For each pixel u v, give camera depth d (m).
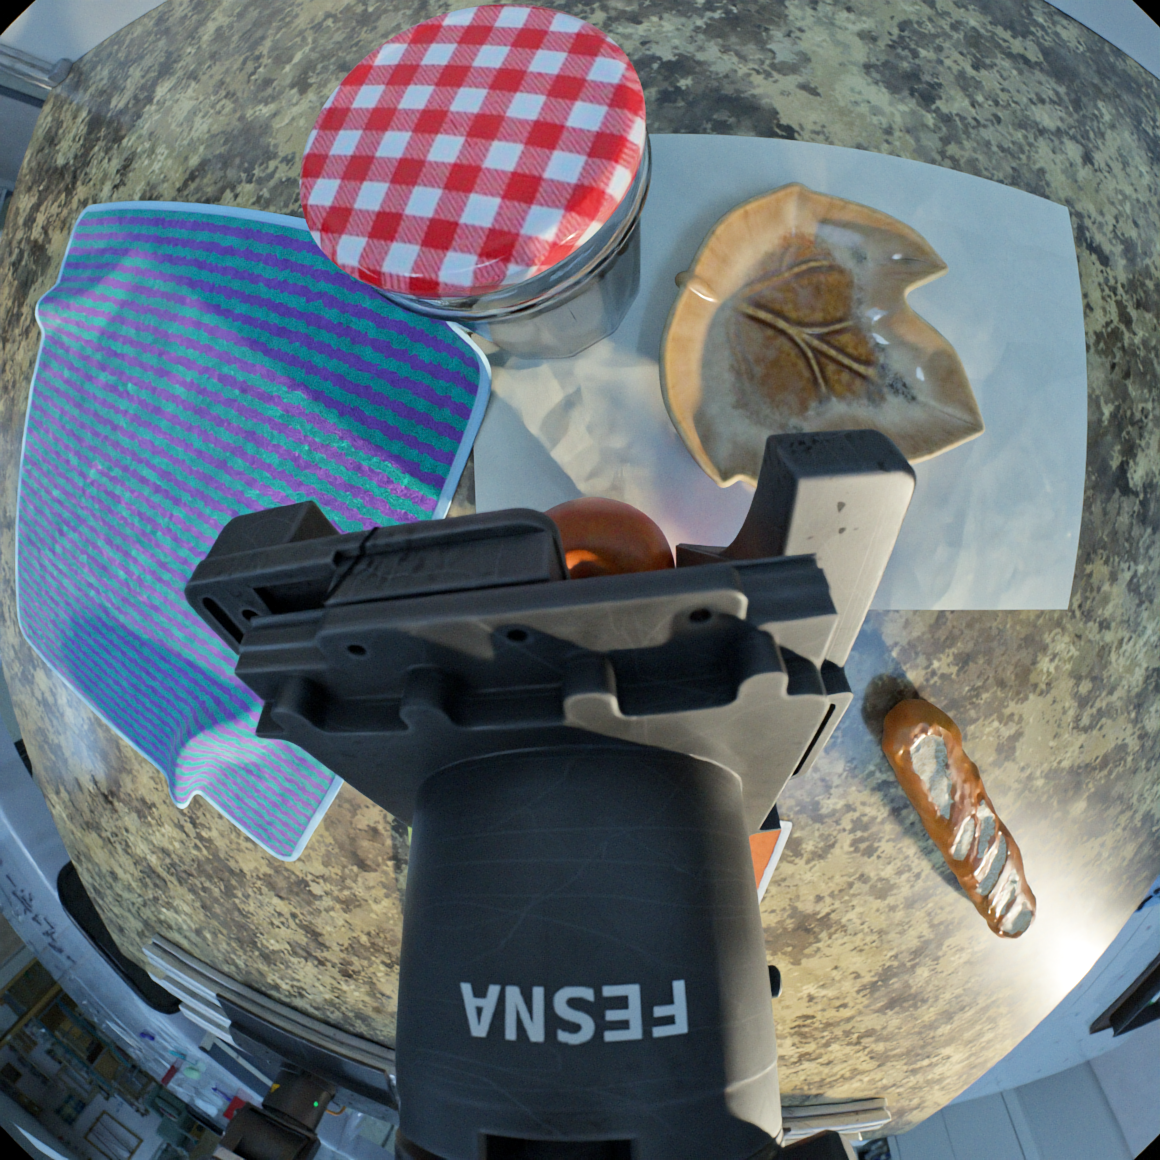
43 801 0.794
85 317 0.217
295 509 0.075
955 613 0.206
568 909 0.052
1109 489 0.179
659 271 0.189
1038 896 0.239
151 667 0.274
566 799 0.061
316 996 0.354
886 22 0.135
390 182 0.091
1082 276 0.155
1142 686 0.197
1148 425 0.166
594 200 0.089
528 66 0.081
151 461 0.238
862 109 0.155
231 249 0.203
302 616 0.068
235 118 0.184
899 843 0.238
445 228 0.093
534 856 0.057
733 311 0.183
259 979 0.366
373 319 0.206
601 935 0.050
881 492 0.065
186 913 0.357
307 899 0.309
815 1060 0.301
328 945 0.322
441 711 0.059
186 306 0.213
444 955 0.052
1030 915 0.218
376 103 0.086
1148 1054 0.408
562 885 0.054
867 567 0.077
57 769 0.343
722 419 0.193
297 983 0.352
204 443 0.231
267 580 0.066
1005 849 0.206
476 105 0.084
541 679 0.064
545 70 0.081
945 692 0.216
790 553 0.074
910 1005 0.274
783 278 0.176
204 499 0.238
